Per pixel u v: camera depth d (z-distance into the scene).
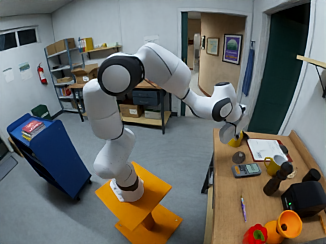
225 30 2.406
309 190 0.339
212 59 3.153
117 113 0.426
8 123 1.731
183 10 1.757
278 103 1.735
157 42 2.167
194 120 2.744
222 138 0.596
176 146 2.113
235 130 0.593
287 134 0.890
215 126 2.539
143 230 1.054
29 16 1.595
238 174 0.599
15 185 1.220
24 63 1.898
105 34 2.259
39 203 1.116
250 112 1.982
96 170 0.418
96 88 0.345
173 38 2.072
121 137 0.490
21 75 1.897
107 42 2.348
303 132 0.686
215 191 0.559
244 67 2.004
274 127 1.962
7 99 1.661
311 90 0.609
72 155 1.169
